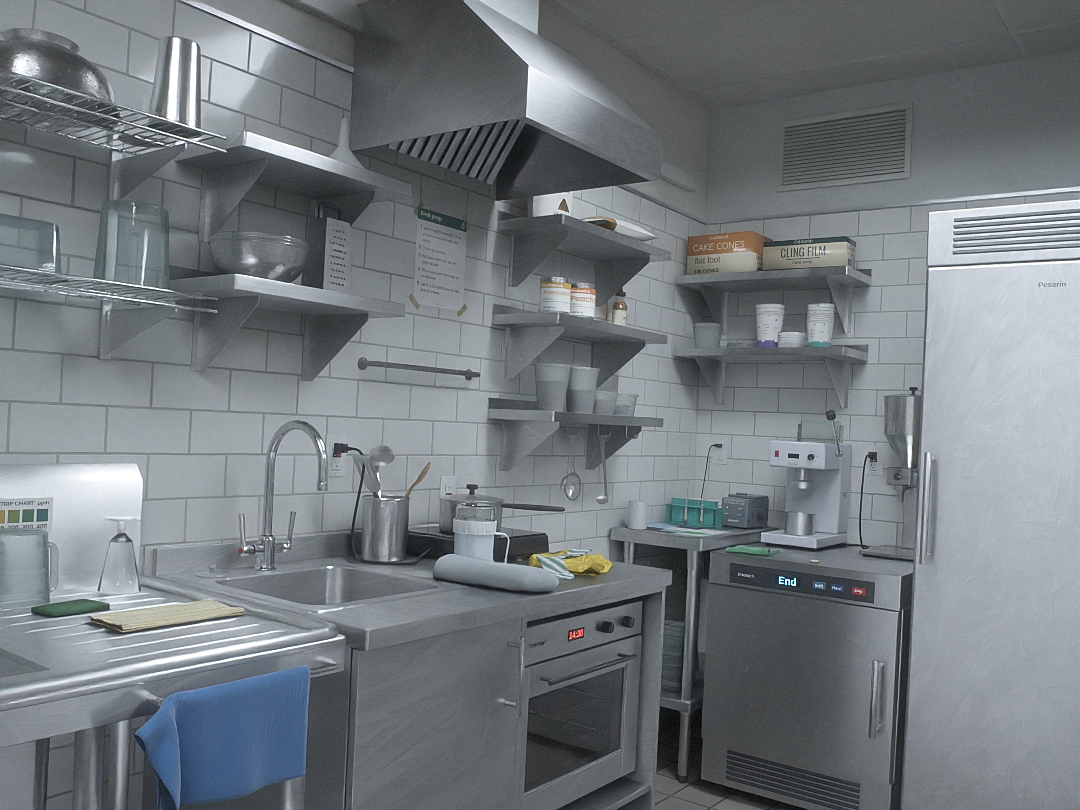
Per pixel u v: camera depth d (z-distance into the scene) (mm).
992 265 2823
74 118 1779
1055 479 2699
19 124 1825
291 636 1534
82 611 1679
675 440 4019
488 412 3022
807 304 3885
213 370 2220
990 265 2827
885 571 3032
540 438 3004
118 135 1995
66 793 1966
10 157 1835
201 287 2030
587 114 2363
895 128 3695
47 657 1383
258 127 2296
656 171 2642
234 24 2233
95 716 1269
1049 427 2713
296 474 2425
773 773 3182
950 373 2883
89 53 1952
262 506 2344
